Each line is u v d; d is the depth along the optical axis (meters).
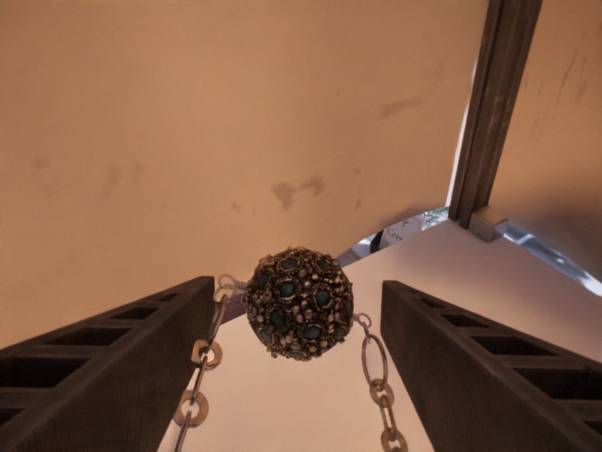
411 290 0.087
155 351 0.058
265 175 0.217
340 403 0.202
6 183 0.156
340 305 0.092
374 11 0.203
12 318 0.187
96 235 0.189
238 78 0.182
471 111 0.253
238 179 0.214
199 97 0.183
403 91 0.242
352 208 0.273
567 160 0.243
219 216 0.225
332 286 0.092
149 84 0.171
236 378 0.218
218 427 0.198
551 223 0.269
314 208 0.246
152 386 0.057
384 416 0.090
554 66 0.227
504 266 0.266
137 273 0.213
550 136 0.246
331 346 0.095
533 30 0.217
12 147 0.152
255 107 0.192
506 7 0.213
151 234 0.207
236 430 0.196
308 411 0.200
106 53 0.156
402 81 0.237
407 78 0.238
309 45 0.188
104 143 0.172
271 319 0.089
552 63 0.227
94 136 0.168
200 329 0.085
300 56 0.188
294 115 0.203
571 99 0.227
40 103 0.151
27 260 0.176
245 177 0.214
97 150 0.171
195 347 0.080
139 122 0.177
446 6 0.222
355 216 0.280
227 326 0.247
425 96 0.252
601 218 0.235
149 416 0.056
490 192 0.286
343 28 0.197
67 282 0.191
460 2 0.224
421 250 0.285
